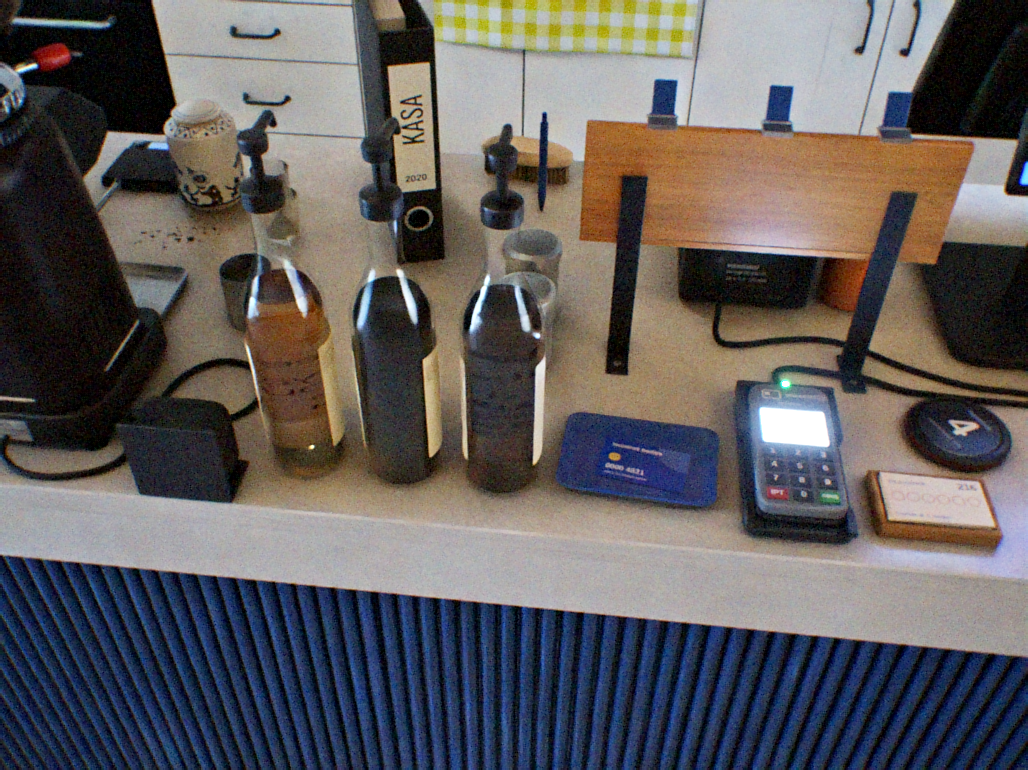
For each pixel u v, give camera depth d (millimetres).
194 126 1227
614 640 1055
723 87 2359
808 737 1135
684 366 1067
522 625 1058
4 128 813
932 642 926
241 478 935
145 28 2432
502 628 1065
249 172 1378
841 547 880
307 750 1297
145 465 895
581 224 982
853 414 1011
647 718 1164
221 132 1235
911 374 1058
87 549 986
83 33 2460
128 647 1183
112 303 962
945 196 916
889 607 900
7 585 1121
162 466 893
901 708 1078
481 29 2298
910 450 972
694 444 970
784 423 946
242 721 1278
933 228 939
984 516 884
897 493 903
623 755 1221
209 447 868
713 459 943
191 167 1247
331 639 1115
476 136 2521
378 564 947
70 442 953
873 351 1077
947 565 866
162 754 1362
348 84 2467
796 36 2259
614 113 2435
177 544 963
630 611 949
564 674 1107
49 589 1120
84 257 910
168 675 1211
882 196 923
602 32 2277
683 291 1138
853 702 1094
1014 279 1107
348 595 1059
